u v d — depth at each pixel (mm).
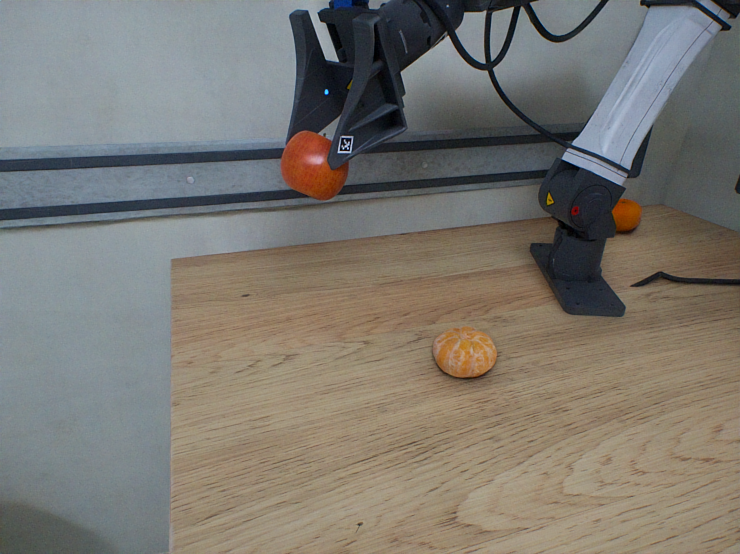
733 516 372
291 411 457
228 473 395
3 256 686
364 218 827
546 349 552
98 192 676
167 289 775
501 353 543
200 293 648
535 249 768
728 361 540
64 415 812
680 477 402
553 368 522
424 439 430
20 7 583
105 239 716
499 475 398
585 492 386
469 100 796
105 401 824
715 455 423
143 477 911
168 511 963
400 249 785
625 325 599
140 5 615
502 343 560
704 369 527
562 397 482
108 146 659
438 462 408
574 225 627
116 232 716
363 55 423
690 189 964
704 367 530
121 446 869
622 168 606
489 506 373
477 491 384
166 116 673
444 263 742
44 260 704
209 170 707
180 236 746
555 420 454
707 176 930
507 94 812
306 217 795
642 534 357
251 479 390
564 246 664
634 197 989
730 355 550
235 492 379
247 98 694
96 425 837
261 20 660
